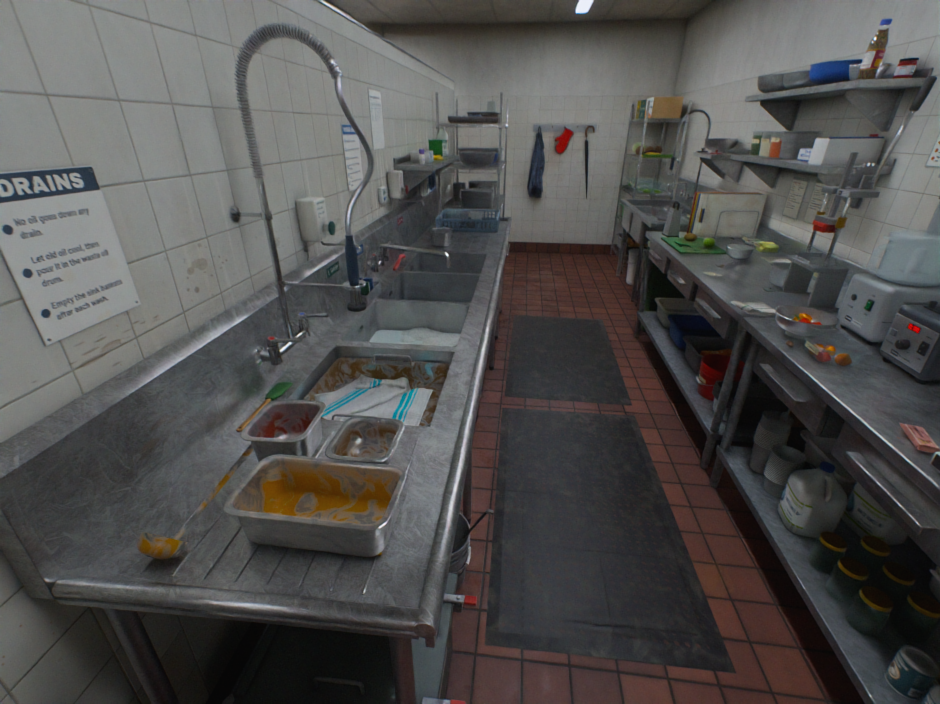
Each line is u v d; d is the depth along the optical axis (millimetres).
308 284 1384
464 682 1513
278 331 1502
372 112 2413
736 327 2179
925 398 1410
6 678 797
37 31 788
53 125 817
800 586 1586
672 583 1834
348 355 1764
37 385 811
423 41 5685
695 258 2893
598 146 5981
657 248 3378
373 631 766
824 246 2681
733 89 4005
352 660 1217
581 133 5937
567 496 2253
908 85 2088
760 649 1622
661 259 3253
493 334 3299
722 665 1568
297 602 778
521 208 6422
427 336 2157
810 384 1526
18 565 785
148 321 1037
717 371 2534
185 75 1114
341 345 1749
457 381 1508
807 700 1486
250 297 1398
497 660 1575
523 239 6608
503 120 5967
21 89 767
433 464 1136
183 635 1214
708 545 2016
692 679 1531
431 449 1189
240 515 848
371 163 1298
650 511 2172
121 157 951
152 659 965
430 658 1222
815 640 1655
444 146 3645
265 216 1297
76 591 807
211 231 1227
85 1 867
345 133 2073
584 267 5986
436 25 5600
